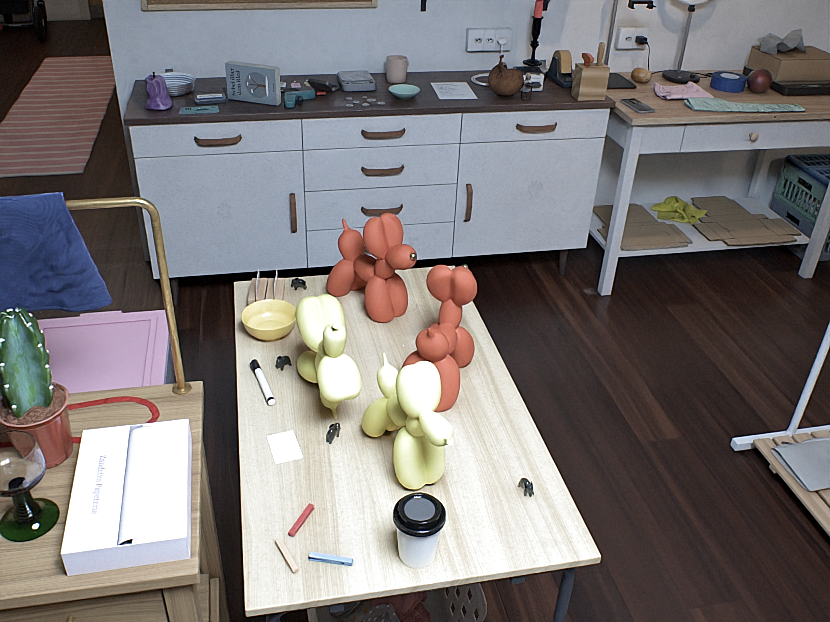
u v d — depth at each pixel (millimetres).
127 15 2925
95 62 6054
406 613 1885
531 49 3320
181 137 2751
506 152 3042
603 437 2598
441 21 3179
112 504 1221
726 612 2033
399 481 1380
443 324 1628
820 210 3407
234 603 2009
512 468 1448
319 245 3095
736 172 3874
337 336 1405
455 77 3202
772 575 2138
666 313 3261
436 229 3164
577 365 2933
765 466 2504
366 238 1737
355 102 2883
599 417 2683
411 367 1283
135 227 3750
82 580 1159
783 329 3188
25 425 1273
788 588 2103
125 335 1874
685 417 2698
